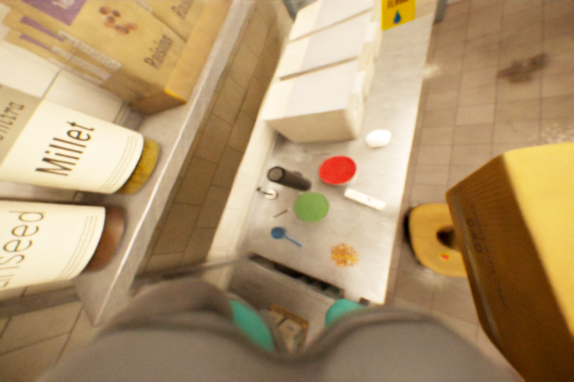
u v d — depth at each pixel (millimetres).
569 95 1082
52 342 384
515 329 222
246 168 780
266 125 846
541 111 1121
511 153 196
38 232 217
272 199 809
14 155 195
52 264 226
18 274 209
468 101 1333
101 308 255
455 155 1270
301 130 719
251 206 828
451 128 1333
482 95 1301
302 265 683
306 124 659
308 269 667
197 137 581
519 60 1257
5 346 336
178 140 306
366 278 567
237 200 764
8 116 187
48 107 218
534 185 178
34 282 230
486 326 306
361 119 716
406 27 781
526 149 190
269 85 823
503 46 1331
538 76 1180
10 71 300
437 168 1299
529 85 1188
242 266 772
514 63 1265
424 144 1390
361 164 691
